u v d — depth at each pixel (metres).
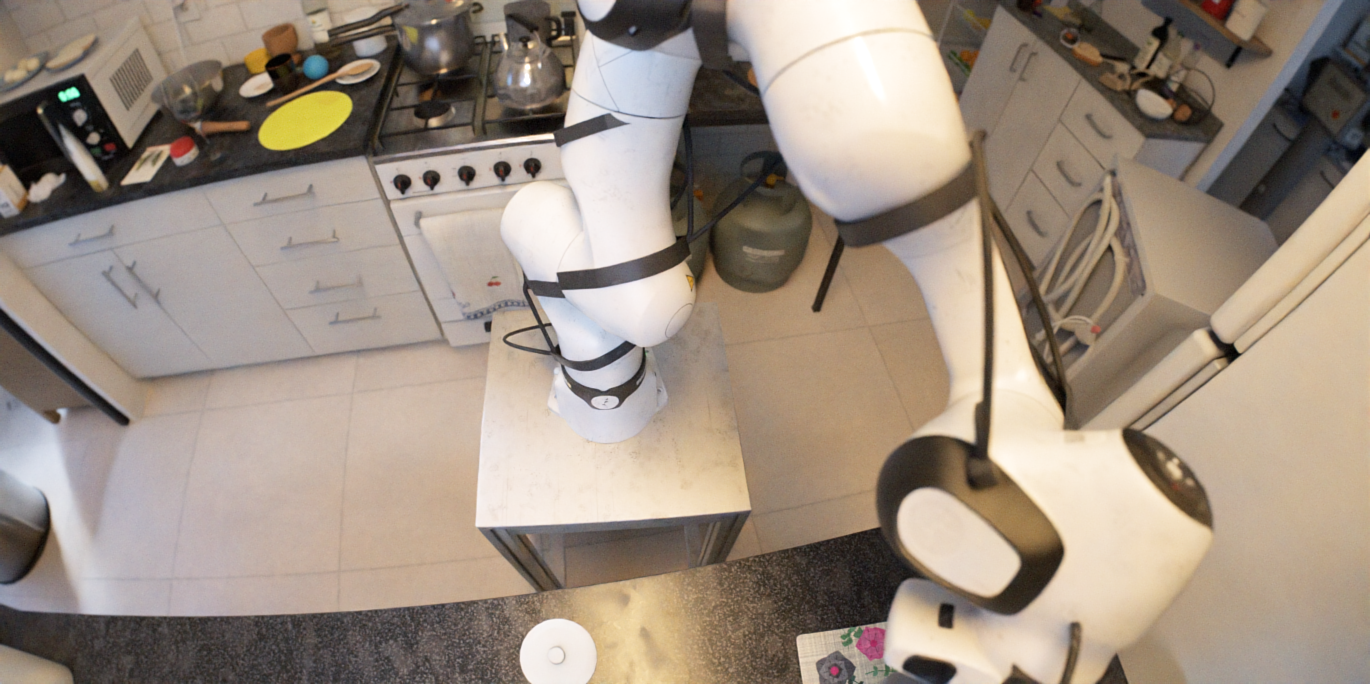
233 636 0.580
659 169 0.532
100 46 0.986
